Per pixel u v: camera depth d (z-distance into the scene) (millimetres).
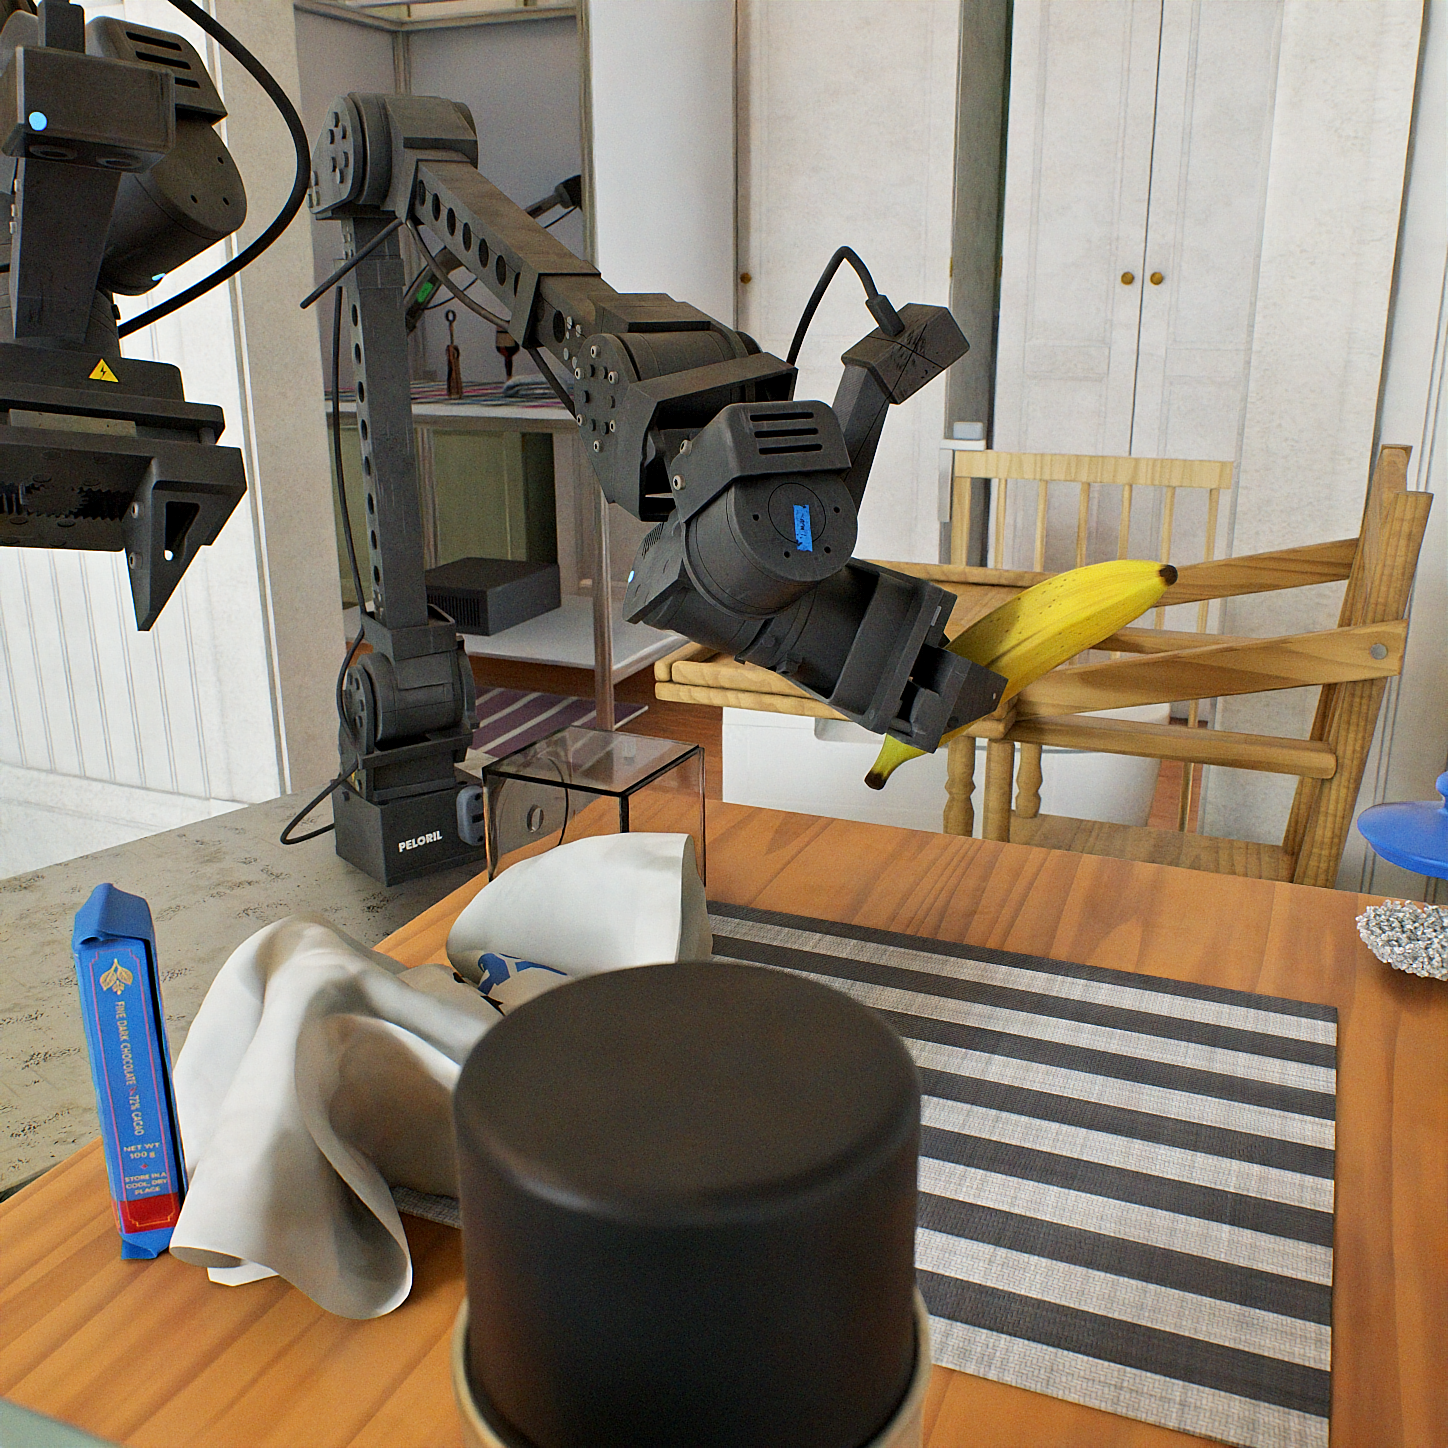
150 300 1910
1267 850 1252
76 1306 424
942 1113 522
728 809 826
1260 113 3014
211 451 494
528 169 3566
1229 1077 544
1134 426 3290
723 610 590
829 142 3407
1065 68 3137
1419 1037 574
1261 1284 431
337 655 2125
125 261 490
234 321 1855
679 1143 165
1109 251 3210
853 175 3408
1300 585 1206
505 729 3412
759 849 768
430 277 3108
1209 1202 470
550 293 700
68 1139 778
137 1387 393
